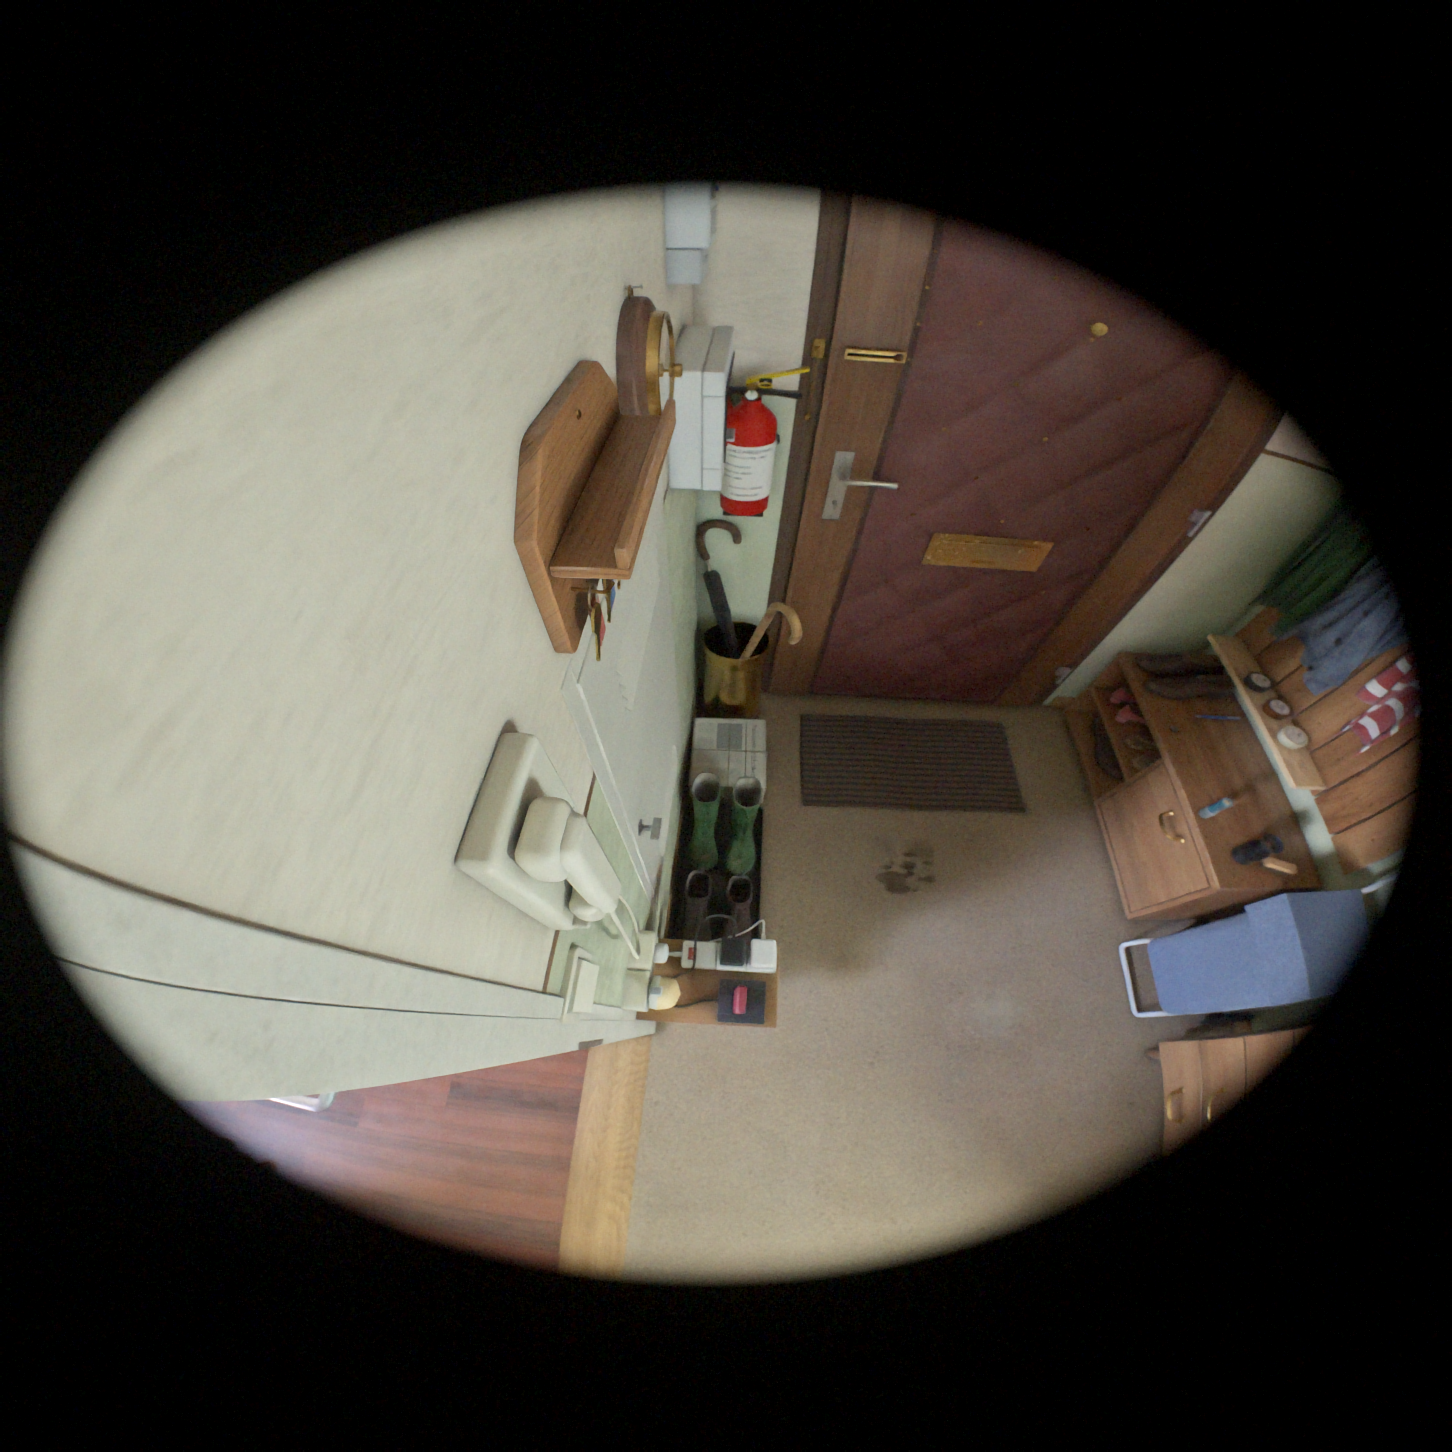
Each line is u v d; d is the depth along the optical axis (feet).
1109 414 3.541
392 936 0.732
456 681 0.870
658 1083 4.574
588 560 1.121
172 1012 0.374
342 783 0.617
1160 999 4.580
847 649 6.194
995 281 2.817
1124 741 5.840
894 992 5.041
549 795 1.161
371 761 0.670
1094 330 2.981
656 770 3.469
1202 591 5.079
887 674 6.557
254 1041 0.461
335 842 0.609
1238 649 5.118
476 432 0.829
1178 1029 4.727
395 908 0.739
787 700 7.119
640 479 1.213
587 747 1.720
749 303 3.196
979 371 3.381
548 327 1.036
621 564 1.091
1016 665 6.275
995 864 5.802
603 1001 2.339
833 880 5.703
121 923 0.340
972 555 4.834
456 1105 4.415
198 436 0.373
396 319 0.575
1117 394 3.405
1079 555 4.734
